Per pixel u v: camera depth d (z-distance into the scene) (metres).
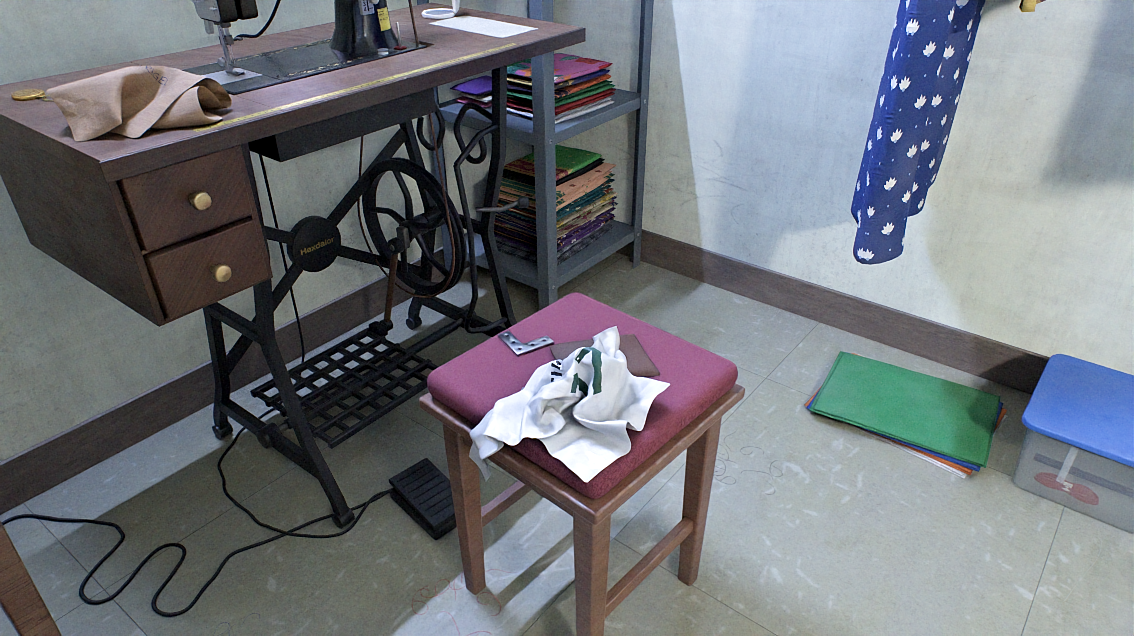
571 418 0.955
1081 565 1.330
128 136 0.941
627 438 0.900
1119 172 1.460
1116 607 1.260
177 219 0.974
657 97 2.014
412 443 1.599
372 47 1.301
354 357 1.654
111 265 1.024
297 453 1.399
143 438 1.614
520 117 1.836
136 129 0.943
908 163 1.254
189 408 1.675
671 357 1.077
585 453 0.905
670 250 2.188
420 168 1.526
